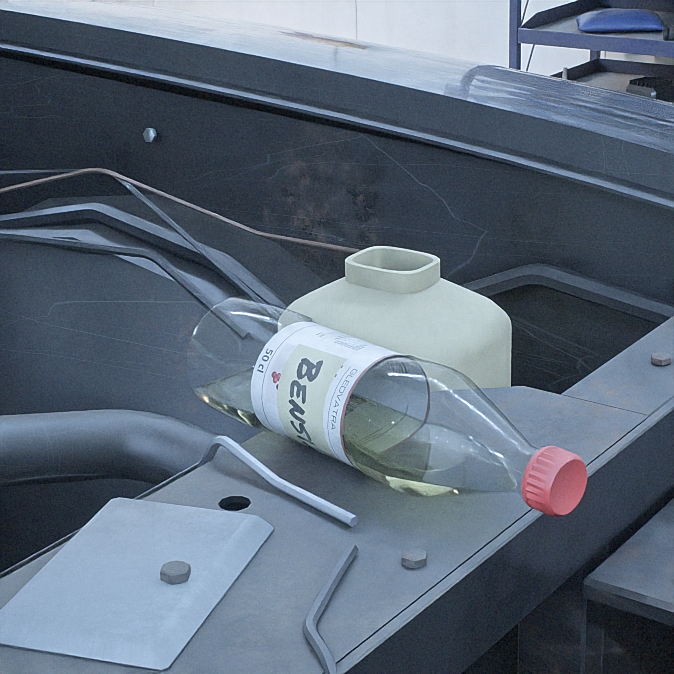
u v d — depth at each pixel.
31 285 1.325
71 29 1.404
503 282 1.153
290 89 1.270
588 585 0.837
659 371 0.960
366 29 5.284
